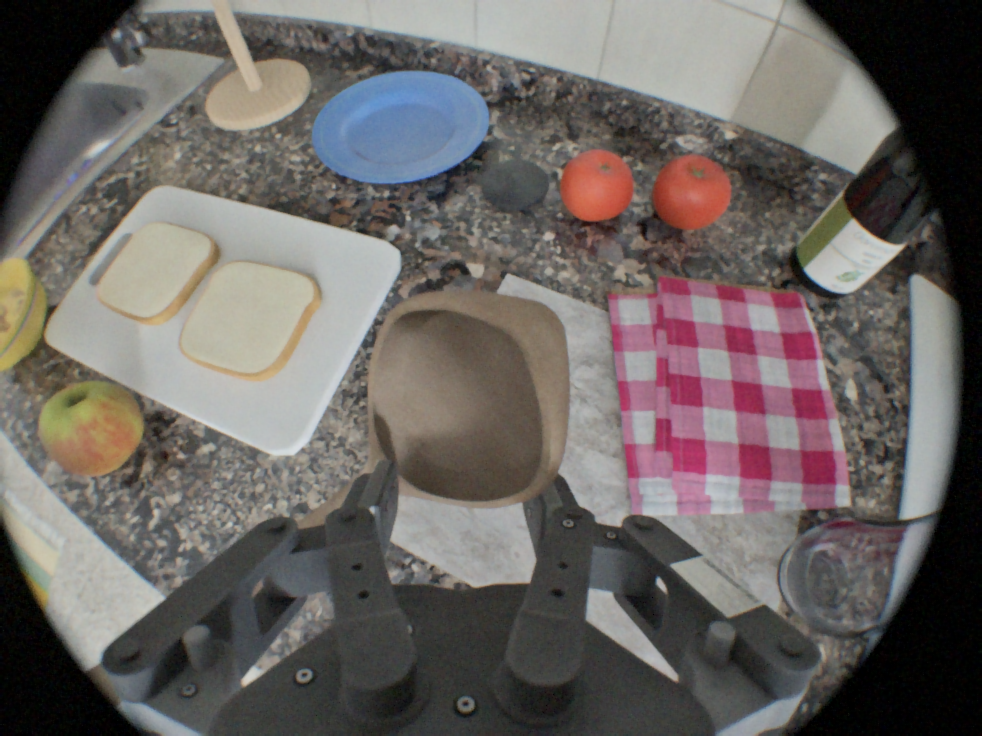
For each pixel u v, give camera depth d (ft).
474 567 0.936
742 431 0.997
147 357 1.144
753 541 0.930
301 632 0.889
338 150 1.434
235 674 0.251
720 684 0.233
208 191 1.464
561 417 0.371
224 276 1.200
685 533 0.947
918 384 1.047
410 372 0.523
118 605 3.475
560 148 1.482
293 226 1.319
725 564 0.913
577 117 1.554
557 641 0.220
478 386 0.473
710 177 1.169
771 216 1.334
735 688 0.228
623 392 1.072
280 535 0.355
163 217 1.370
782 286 1.219
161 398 1.090
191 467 1.050
